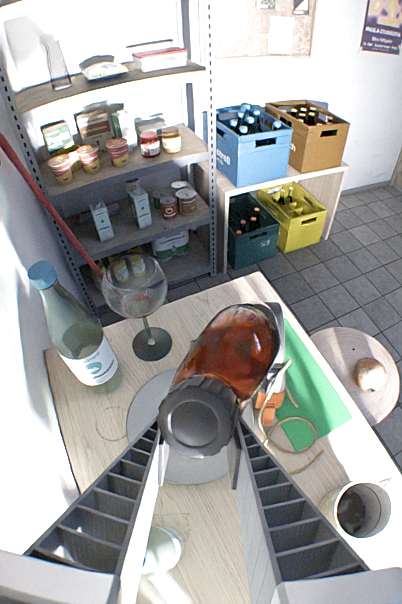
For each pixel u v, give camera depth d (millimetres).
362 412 817
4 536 228
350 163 2333
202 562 411
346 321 1850
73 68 1158
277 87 1620
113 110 1401
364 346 937
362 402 834
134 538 72
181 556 418
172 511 461
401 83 1845
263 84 1578
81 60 1144
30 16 897
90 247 1582
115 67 1023
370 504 422
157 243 1901
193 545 428
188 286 2038
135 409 546
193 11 1137
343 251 2195
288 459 504
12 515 261
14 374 440
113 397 579
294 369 598
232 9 1169
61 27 991
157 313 686
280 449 510
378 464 484
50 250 1221
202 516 455
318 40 1435
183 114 1540
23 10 657
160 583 391
